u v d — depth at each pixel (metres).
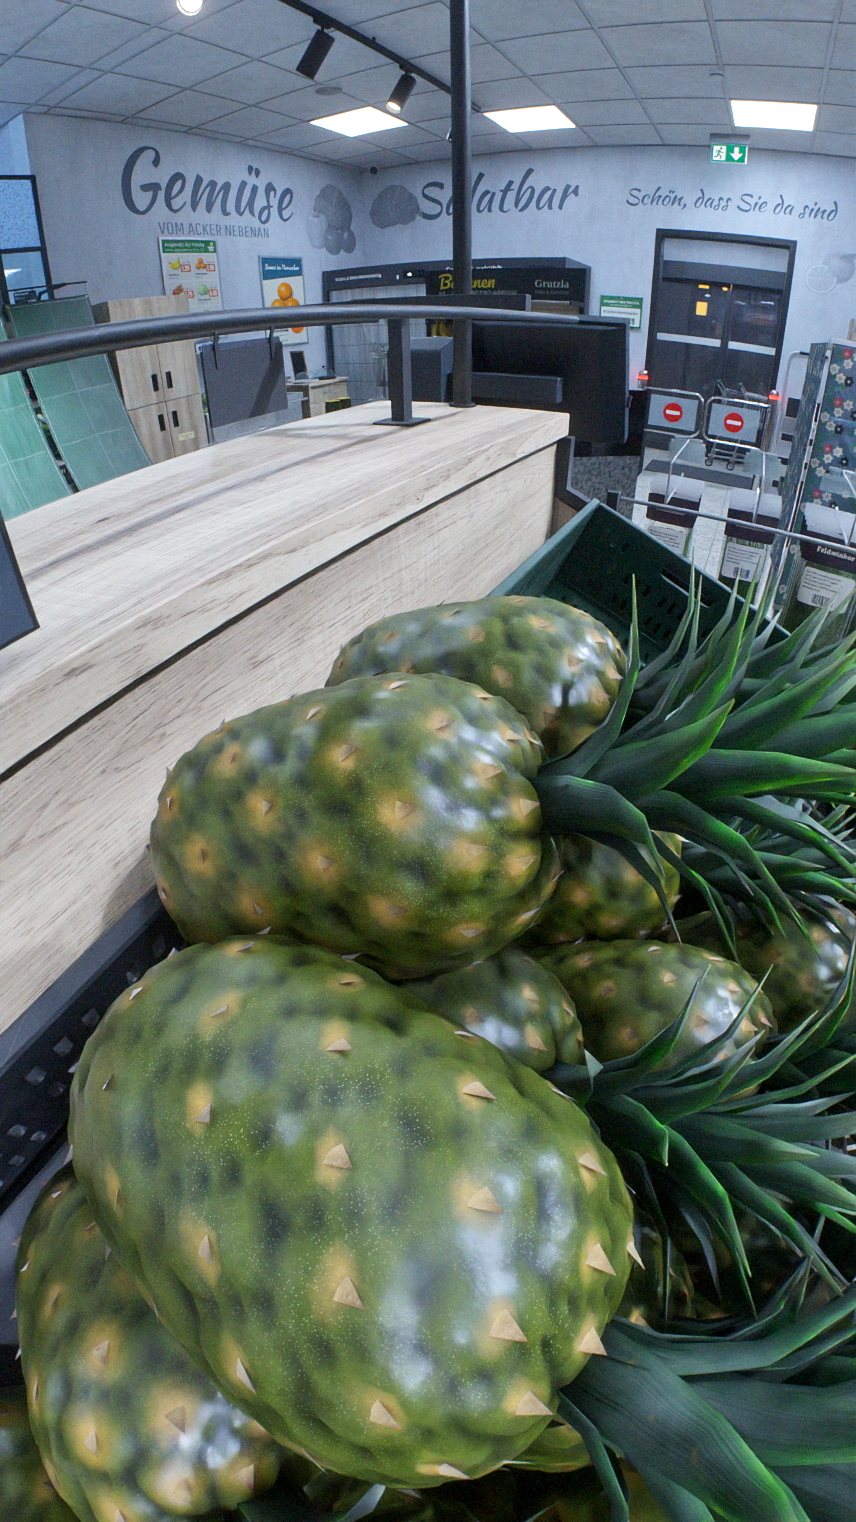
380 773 0.187
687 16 1.840
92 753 0.319
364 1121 0.113
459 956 0.203
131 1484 0.089
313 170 4.611
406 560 0.580
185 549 0.391
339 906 0.191
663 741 0.176
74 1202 0.173
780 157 3.485
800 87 2.319
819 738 0.162
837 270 3.798
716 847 0.210
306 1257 0.092
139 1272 0.108
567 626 0.276
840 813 0.278
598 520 0.899
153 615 0.319
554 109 3.292
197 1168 0.111
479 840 0.183
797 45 1.877
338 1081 0.124
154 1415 0.101
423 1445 0.074
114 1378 0.107
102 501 0.528
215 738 0.235
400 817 0.181
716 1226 0.149
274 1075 0.127
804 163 3.422
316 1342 0.084
